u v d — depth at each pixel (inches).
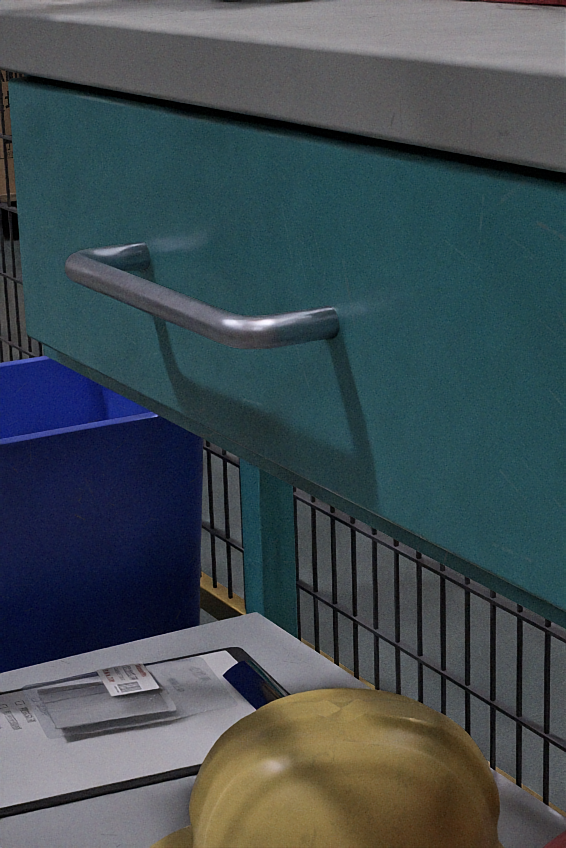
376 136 23.62
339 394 25.97
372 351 24.96
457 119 21.89
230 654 67.82
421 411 24.11
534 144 20.63
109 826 55.77
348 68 23.89
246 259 27.81
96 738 61.27
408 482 24.71
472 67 21.44
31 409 81.43
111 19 30.66
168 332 30.79
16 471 70.01
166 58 28.63
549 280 21.15
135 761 59.54
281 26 27.66
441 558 25.42
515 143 20.95
